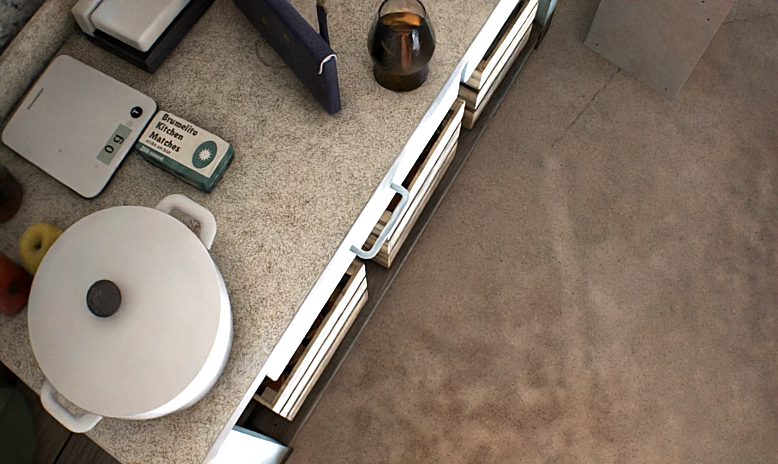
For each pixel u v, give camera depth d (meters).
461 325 1.730
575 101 1.959
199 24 1.017
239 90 0.975
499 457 1.614
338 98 0.923
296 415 1.531
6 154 0.939
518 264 1.787
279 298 0.870
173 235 0.767
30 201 0.912
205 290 0.747
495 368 1.692
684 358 1.698
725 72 2.013
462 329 1.726
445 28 1.015
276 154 0.939
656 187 1.868
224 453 1.005
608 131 1.926
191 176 0.887
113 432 0.803
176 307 0.730
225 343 0.777
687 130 1.934
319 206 0.914
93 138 0.928
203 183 0.886
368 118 0.960
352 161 0.937
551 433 1.634
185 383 0.715
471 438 1.631
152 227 0.769
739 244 1.810
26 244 0.821
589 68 2.000
